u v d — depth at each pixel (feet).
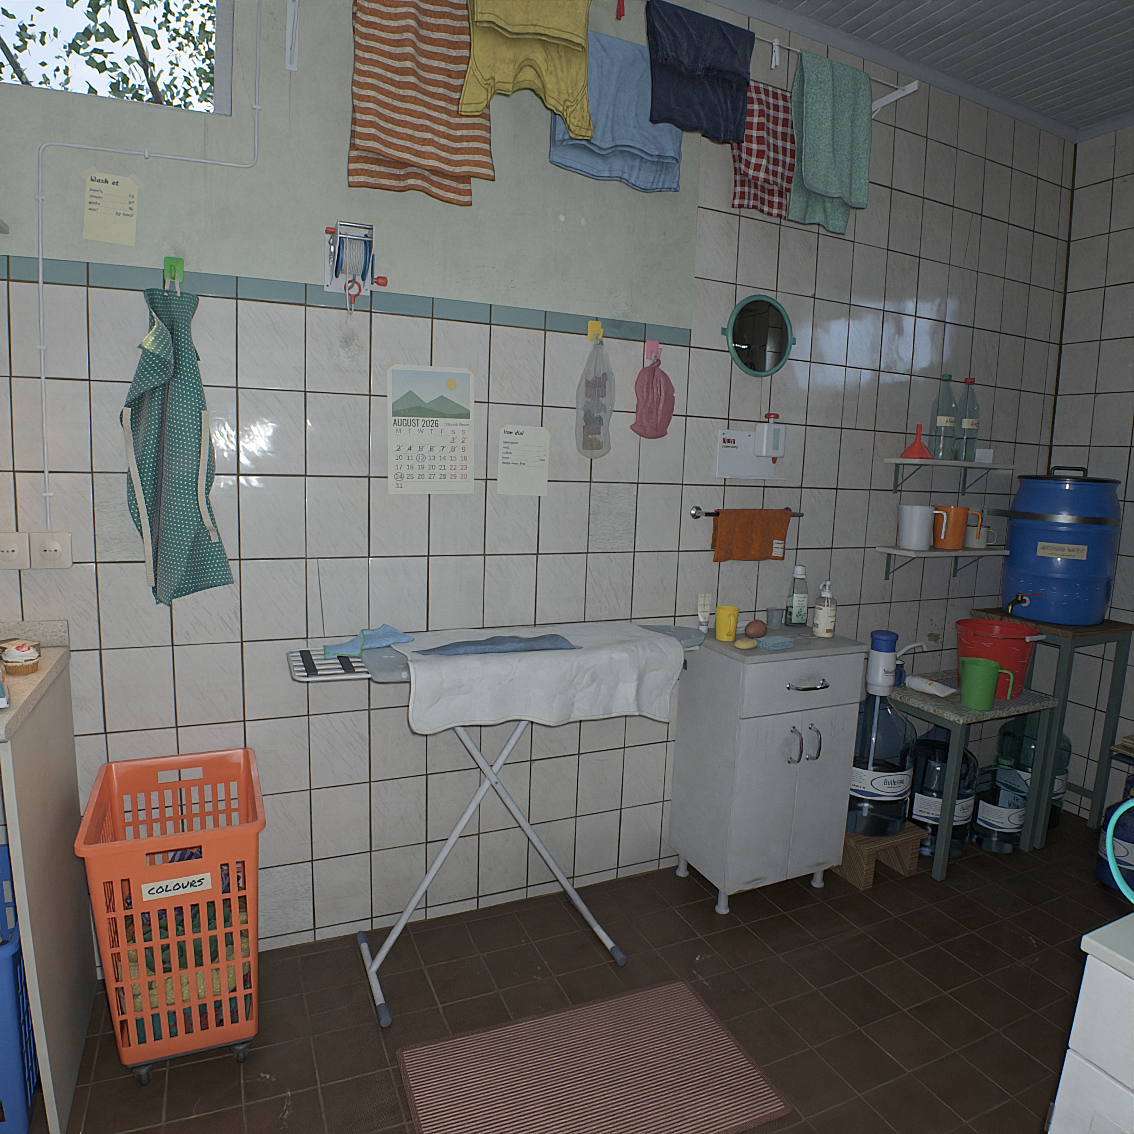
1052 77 7.856
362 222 5.878
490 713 5.481
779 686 6.909
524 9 4.940
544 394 6.710
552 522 6.920
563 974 6.282
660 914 7.194
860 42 7.482
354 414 6.067
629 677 6.014
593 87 5.864
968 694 7.850
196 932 4.966
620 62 5.940
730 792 6.955
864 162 6.271
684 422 7.345
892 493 8.631
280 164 5.570
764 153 6.530
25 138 4.878
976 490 9.229
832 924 7.078
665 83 5.531
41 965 4.238
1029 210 8.982
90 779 5.624
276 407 5.817
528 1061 5.281
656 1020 5.739
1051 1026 5.672
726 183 7.167
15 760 4.004
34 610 5.319
